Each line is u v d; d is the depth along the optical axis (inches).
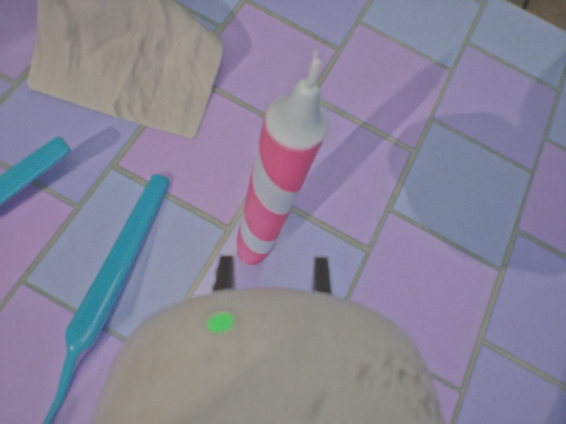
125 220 11.38
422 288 11.90
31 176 10.53
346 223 12.24
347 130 13.30
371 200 12.60
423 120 13.84
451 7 15.73
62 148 10.71
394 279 11.88
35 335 10.15
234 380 3.01
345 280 11.67
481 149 13.77
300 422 2.77
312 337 3.32
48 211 11.18
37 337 10.14
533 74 15.19
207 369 3.12
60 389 9.61
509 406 11.14
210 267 11.28
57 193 11.37
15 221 10.97
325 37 14.43
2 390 9.68
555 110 14.77
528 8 65.04
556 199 13.53
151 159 12.07
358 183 12.73
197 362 3.18
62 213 11.21
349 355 3.27
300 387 2.97
